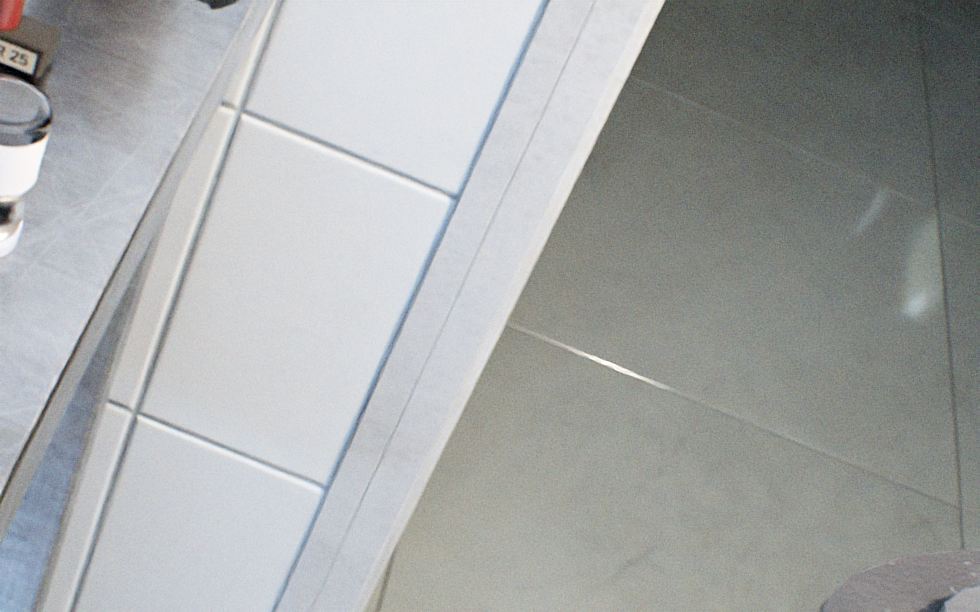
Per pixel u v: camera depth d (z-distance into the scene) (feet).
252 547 3.439
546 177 2.880
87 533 3.486
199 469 3.345
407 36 2.780
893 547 6.506
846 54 9.201
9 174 1.790
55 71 2.130
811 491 6.568
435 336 3.087
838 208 8.059
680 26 8.752
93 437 3.085
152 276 3.109
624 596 5.846
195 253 3.069
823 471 6.676
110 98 2.130
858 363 7.252
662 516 6.186
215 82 2.238
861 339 7.382
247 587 3.503
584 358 6.649
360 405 3.206
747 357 7.009
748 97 8.488
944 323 7.702
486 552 5.770
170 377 3.231
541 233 3.131
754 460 6.578
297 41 2.811
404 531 5.708
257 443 3.290
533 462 6.151
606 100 2.966
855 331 7.407
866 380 7.188
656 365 6.769
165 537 3.458
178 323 3.159
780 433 6.745
